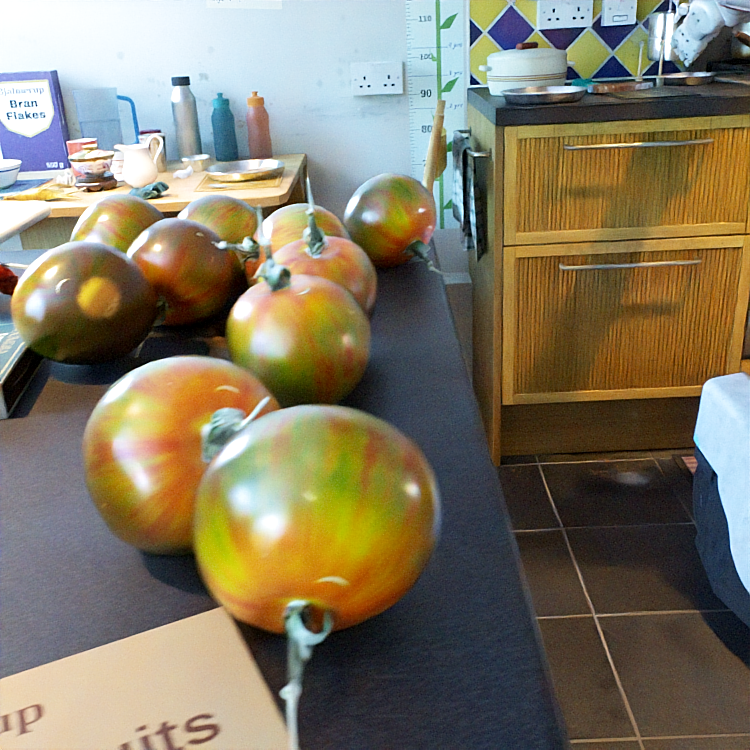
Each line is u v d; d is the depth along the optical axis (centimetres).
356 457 24.7
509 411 219.9
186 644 27.0
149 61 238.3
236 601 25.7
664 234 196.2
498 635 27.4
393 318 57.2
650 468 215.4
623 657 153.1
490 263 205.8
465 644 27.1
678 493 203.7
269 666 26.6
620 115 184.6
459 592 29.6
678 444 223.7
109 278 48.1
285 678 26.1
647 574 175.2
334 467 24.4
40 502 36.8
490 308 210.1
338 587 24.5
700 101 183.4
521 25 233.9
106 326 48.1
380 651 27.0
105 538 33.9
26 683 25.8
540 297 202.7
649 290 201.8
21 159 239.4
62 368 51.6
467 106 242.4
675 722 138.6
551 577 175.9
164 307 55.0
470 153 195.3
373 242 66.2
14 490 37.9
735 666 149.7
